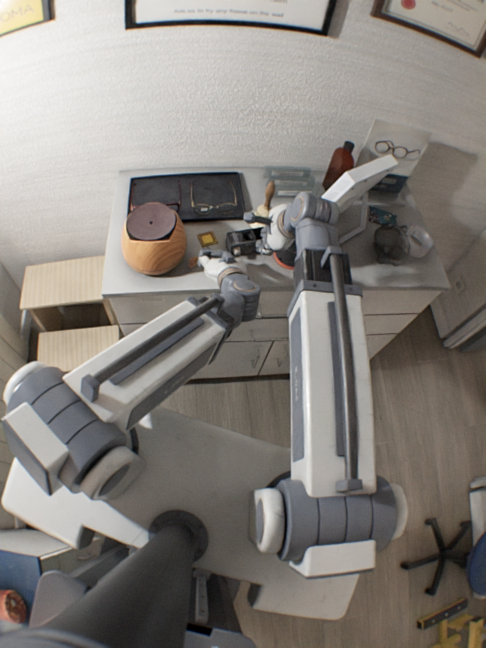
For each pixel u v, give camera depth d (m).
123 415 0.432
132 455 0.406
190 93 0.863
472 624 1.002
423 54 0.722
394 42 0.701
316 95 0.898
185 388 1.704
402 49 0.719
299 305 0.494
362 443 0.407
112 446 0.395
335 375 0.436
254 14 0.636
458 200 1.330
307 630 1.264
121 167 1.081
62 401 0.384
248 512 0.516
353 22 0.655
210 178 1.104
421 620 1.269
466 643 1.184
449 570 1.415
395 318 1.246
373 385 1.814
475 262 1.630
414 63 0.759
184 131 0.989
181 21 0.629
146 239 0.827
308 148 1.094
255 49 0.746
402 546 1.475
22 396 0.372
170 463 0.534
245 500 0.524
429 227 1.508
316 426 0.410
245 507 0.519
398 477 1.626
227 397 1.710
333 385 0.431
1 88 0.673
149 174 1.094
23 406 0.364
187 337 0.551
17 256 1.388
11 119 0.787
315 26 0.671
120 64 0.731
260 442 0.568
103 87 0.788
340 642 1.234
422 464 1.662
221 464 0.543
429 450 1.696
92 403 0.410
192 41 0.705
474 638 0.944
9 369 1.298
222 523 0.505
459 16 0.555
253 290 0.715
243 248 0.967
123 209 1.023
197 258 0.966
